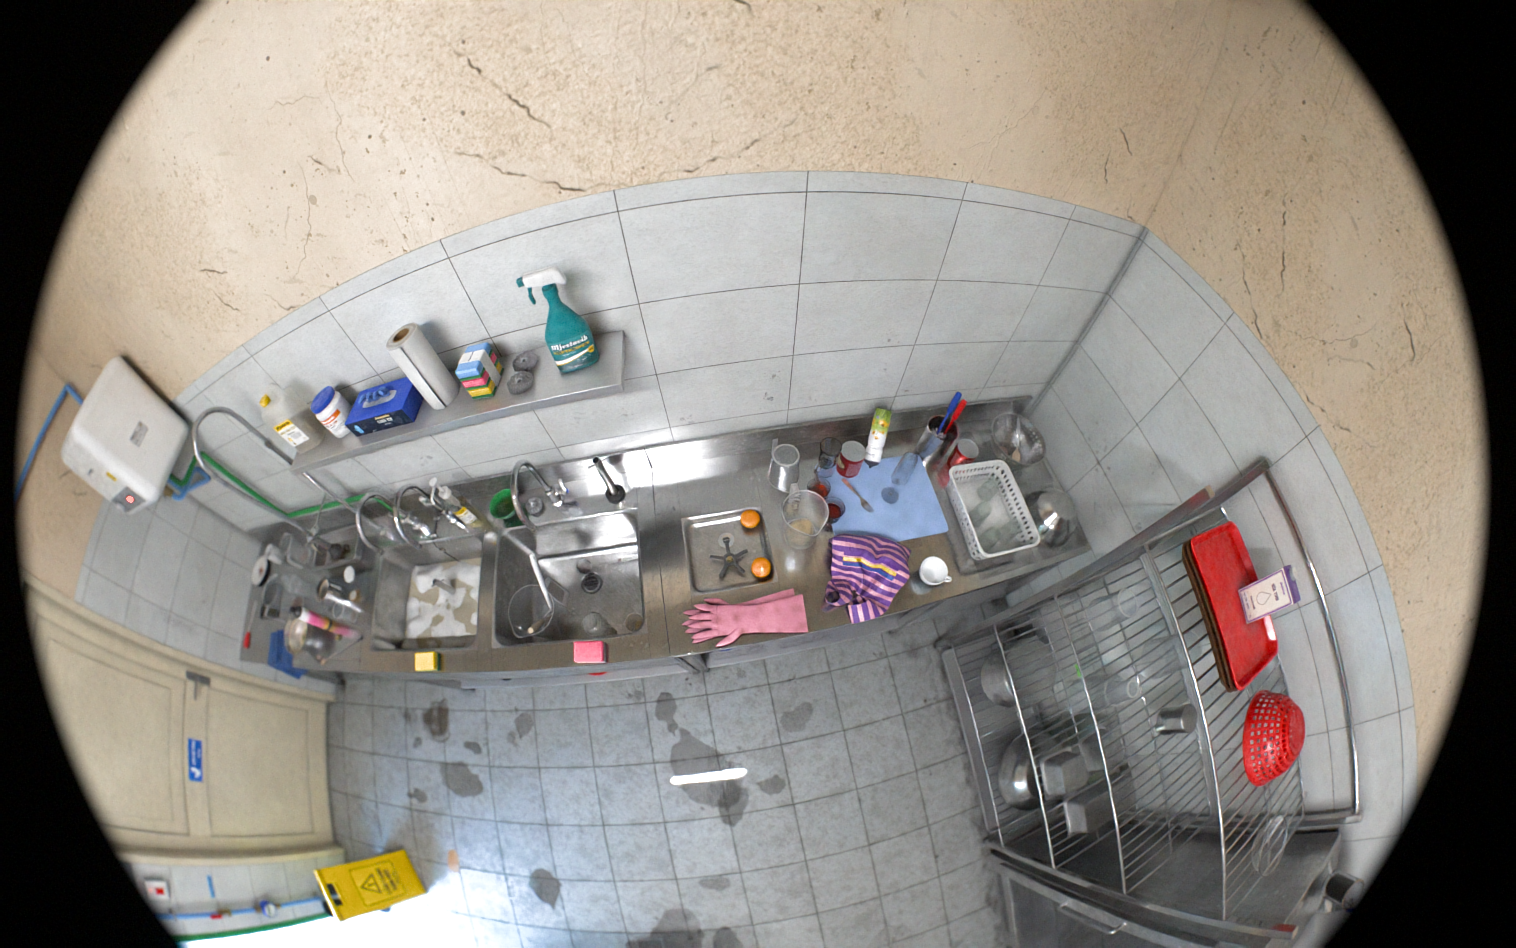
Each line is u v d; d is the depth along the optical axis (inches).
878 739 67.42
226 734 30.88
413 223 23.60
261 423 32.06
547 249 29.97
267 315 22.64
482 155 21.37
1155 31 11.65
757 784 63.77
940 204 31.92
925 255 37.07
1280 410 21.05
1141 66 15.60
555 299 30.20
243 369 25.16
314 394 32.83
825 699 71.76
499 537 54.68
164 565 25.93
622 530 61.36
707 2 15.74
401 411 32.44
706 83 21.16
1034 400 63.72
